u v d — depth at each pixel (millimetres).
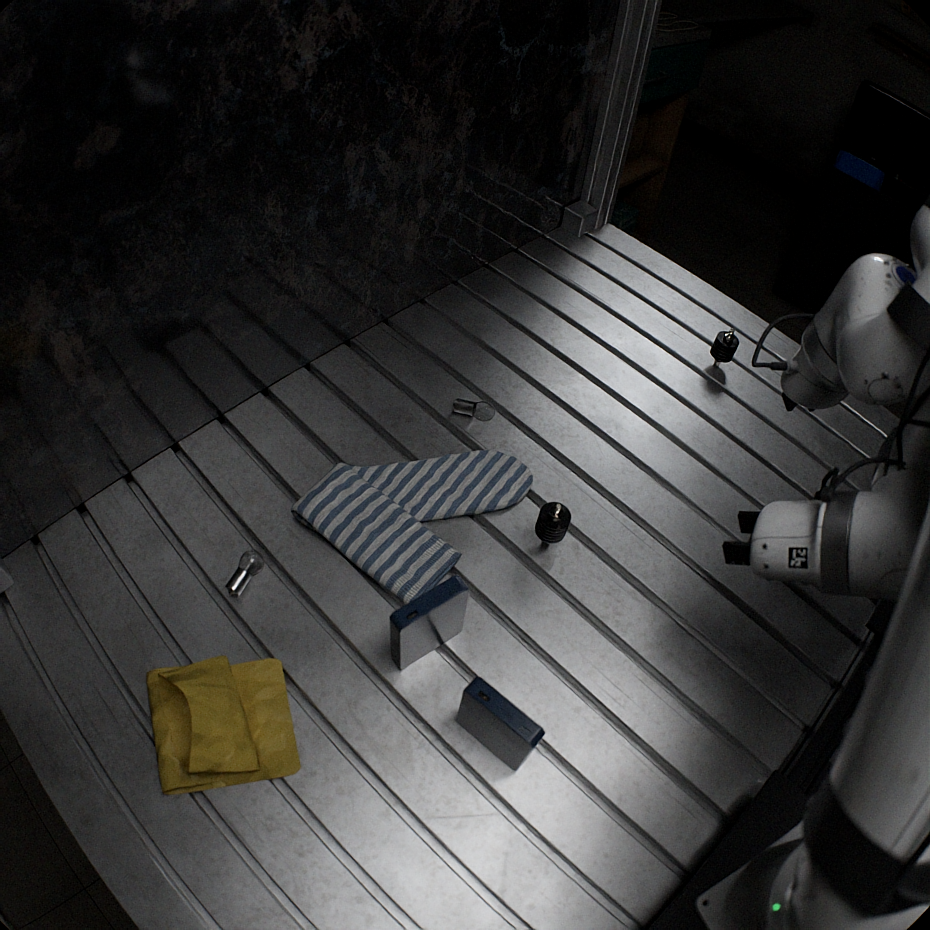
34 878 1039
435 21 574
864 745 217
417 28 566
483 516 671
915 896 170
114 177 459
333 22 501
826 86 2349
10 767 1177
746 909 382
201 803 497
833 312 491
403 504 665
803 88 2438
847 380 463
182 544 629
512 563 642
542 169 863
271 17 458
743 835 454
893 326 406
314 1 474
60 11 330
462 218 813
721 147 2935
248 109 507
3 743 1206
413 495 672
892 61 2033
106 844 453
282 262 651
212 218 556
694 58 1651
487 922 449
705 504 698
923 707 191
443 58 615
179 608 587
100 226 477
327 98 556
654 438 748
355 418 735
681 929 409
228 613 602
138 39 393
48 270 465
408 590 610
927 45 1835
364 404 748
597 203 959
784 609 628
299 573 619
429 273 838
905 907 181
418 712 550
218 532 638
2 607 566
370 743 531
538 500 694
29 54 337
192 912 431
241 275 623
